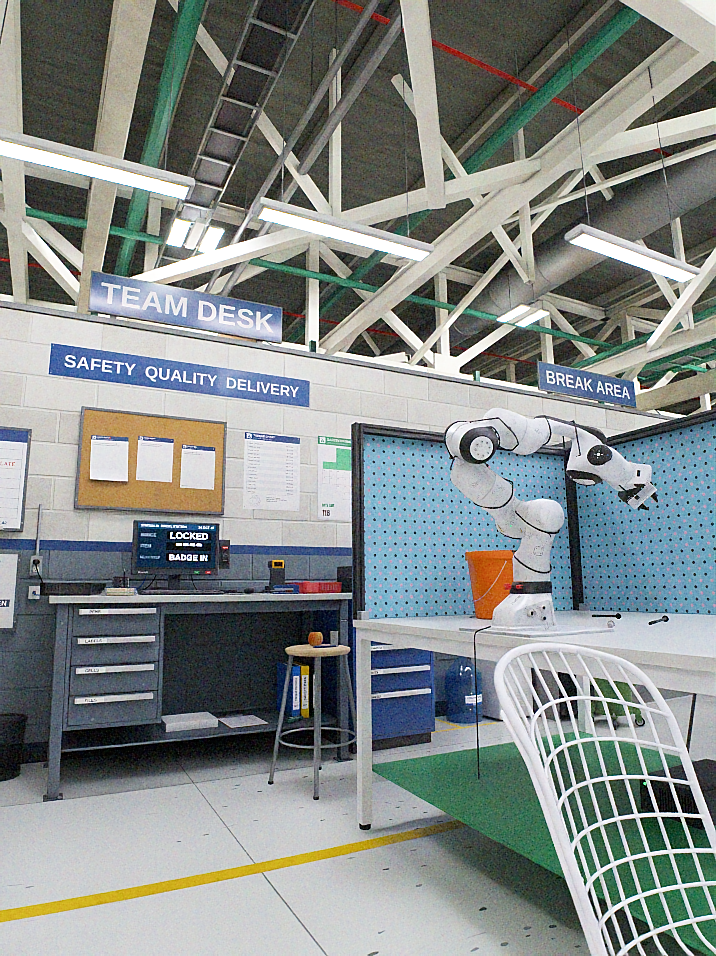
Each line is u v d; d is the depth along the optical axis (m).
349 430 4.495
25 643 3.337
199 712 3.480
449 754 2.623
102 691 2.872
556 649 1.004
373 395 4.638
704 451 2.565
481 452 1.706
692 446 2.618
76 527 3.555
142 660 2.976
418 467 2.839
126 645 2.954
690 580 2.580
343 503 4.373
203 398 4.032
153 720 2.953
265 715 3.599
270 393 4.254
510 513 1.890
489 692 4.357
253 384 4.207
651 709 0.965
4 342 3.531
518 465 3.110
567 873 0.706
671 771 1.973
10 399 3.500
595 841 1.693
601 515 3.047
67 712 2.789
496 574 2.457
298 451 4.279
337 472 4.391
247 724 3.349
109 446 3.689
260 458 4.143
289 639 4.034
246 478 4.076
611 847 1.649
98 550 3.590
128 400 3.809
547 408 5.454
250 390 4.190
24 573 3.391
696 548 2.567
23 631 3.342
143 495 3.736
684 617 2.353
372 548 2.665
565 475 3.236
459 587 2.832
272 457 4.184
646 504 2.812
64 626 2.839
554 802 0.737
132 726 3.299
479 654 1.811
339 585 3.649
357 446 2.669
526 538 1.830
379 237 3.890
